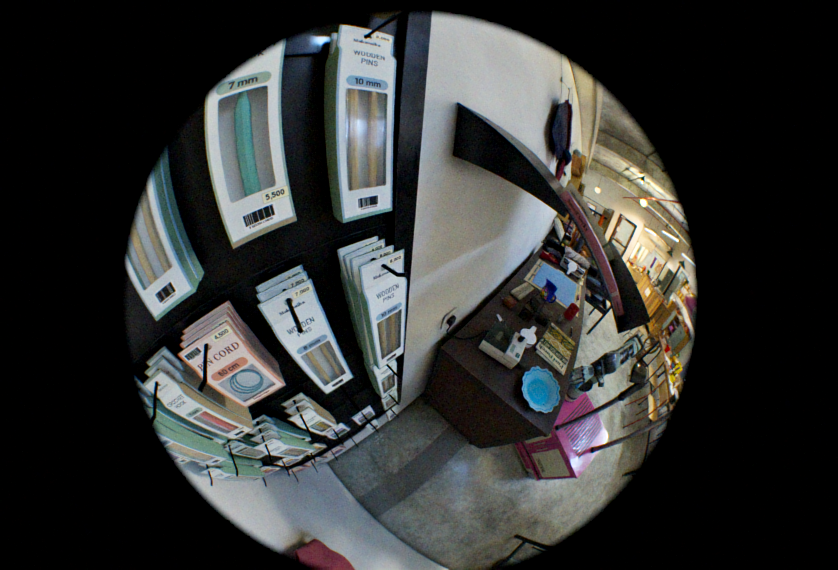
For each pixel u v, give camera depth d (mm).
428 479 1017
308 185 159
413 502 858
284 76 57
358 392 541
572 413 838
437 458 1156
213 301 134
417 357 836
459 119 239
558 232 2169
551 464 719
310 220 186
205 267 115
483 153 253
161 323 78
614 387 1387
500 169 249
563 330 902
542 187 212
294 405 291
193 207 77
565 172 889
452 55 128
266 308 148
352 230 235
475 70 169
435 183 321
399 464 1110
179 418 83
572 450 635
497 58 150
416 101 149
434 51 114
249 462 246
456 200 395
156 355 66
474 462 1111
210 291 129
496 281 1130
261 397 184
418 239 386
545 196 216
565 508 500
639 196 2105
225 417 141
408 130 174
